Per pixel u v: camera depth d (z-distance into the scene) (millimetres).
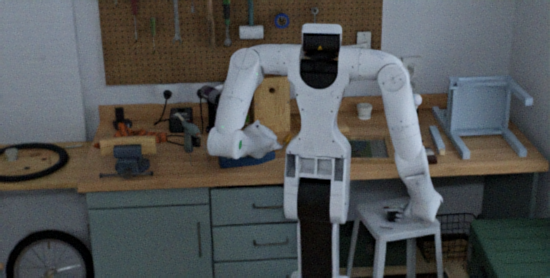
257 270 3145
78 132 3441
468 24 3513
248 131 2572
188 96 3497
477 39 3543
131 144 2914
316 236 2634
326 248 2651
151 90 3469
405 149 2409
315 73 2460
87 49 3373
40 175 3113
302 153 2525
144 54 3380
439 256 3126
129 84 3422
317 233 2627
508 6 3502
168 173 2983
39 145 3372
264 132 2721
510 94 3257
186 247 3074
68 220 3589
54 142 3446
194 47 3392
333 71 2461
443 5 3468
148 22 3332
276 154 3093
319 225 2610
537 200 3326
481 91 3282
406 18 3472
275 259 3145
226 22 3311
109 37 3337
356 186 3749
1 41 3261
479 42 3549
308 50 2461
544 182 3244
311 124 2495
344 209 2536
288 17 3388
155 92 3474
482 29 3528
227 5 3287
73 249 3588
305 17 3396
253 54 2471
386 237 3019
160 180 2937
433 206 2635
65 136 3441
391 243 3557
